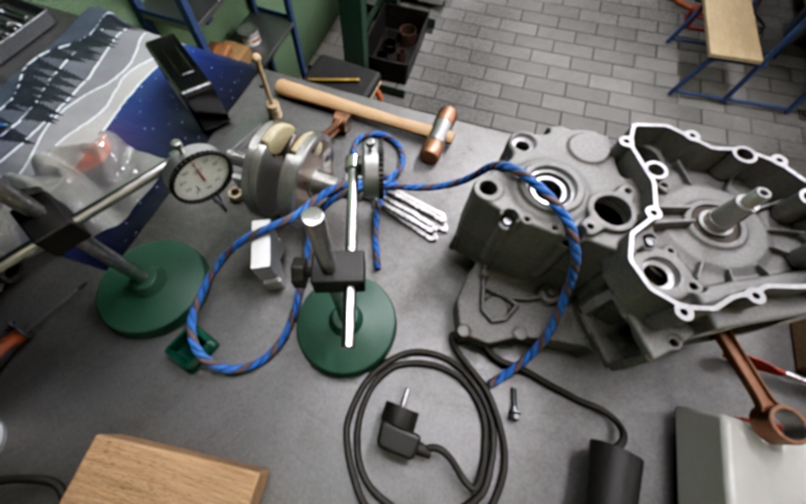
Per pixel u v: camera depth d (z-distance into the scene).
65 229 0.318
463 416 0.426
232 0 1.350
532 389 0.441
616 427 0.426
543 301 0.446
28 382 0.437
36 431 0.416
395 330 0.453
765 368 0.446
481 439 0.417
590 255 0.372
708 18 1.808
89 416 0.422
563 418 0.429
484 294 0.448
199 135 0.604
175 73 0.556
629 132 0.395
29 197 0.310
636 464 0.363
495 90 1.935
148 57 0.679
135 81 0.653
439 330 0.469
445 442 0.415
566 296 0.400
